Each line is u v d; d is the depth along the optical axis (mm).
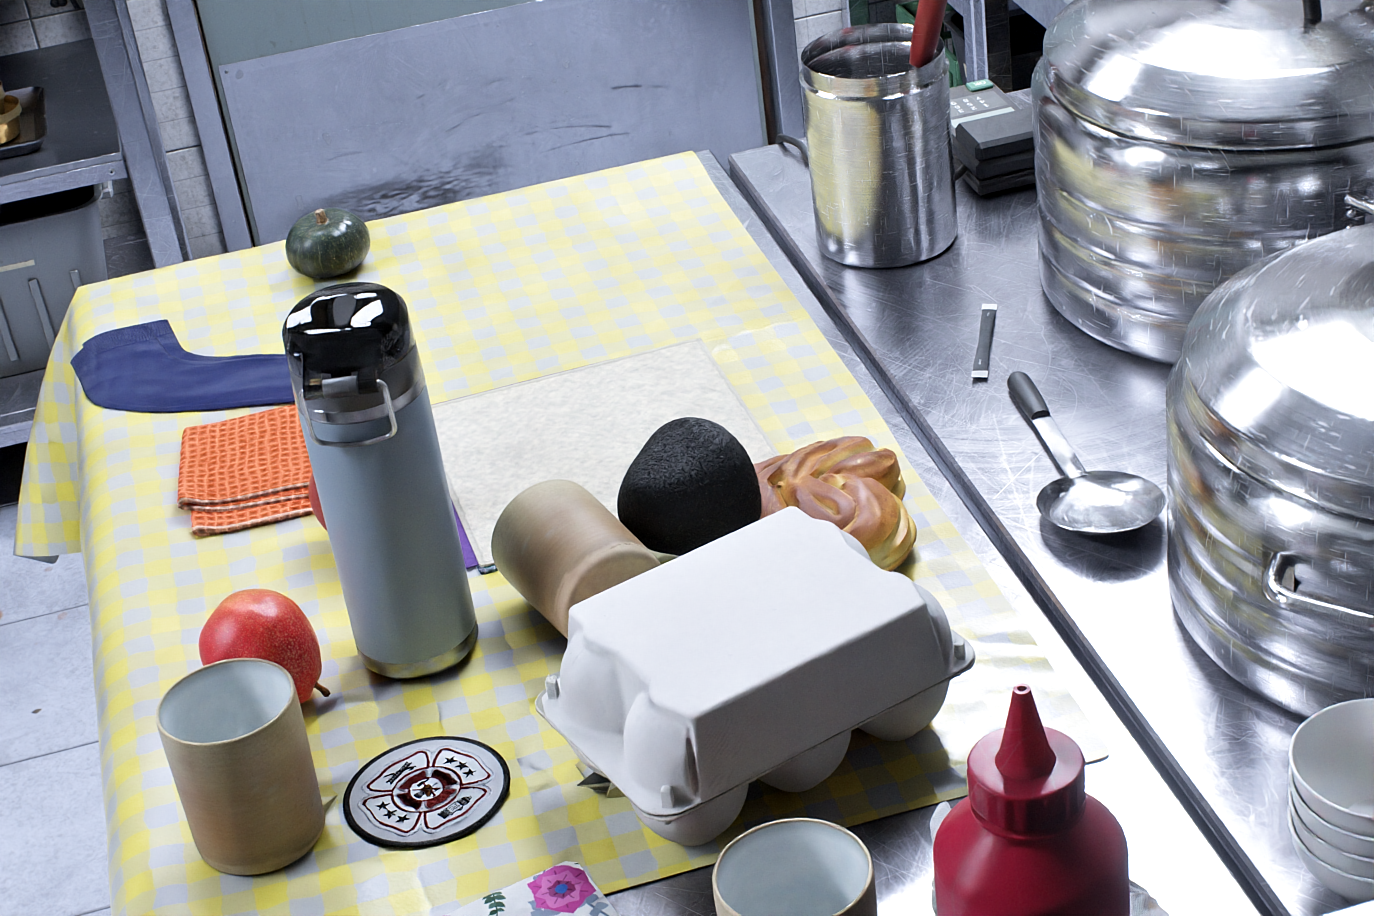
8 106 3312
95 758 2949
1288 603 1255
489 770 1387
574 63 4005
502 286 1939
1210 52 1623
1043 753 849
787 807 1330
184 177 3861
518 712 1436
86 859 2780
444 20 3904
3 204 3509
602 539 1451
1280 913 1221
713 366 1771
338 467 1384
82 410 1848
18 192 3192
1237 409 1310
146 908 1313
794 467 1557
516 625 1516
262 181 3958
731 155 2116
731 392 1734
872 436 1666
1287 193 1590
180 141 3829
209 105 3797
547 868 1309
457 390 1794
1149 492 1547
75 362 1909
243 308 1956
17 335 3403
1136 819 1290
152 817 1381
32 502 2120
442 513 1428
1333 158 1580
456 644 1468
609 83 4041
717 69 4083
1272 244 1613
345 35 3873
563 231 2016
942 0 1780
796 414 1705
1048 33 1745
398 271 1986
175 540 1648
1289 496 1282
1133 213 1649
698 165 2090
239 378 1843
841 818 1317
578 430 1711
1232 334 1357
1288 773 1195
